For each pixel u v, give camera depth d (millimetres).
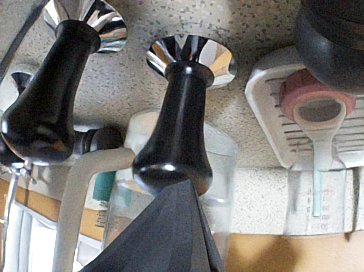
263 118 180
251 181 360
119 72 189
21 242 885
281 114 197
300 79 138
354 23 56
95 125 305
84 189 176
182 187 86
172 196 84
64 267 146
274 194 333
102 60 176
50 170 688
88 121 296
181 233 58
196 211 74
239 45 142
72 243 157
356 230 242
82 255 510
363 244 238
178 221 65
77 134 291
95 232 510
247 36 134
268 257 313
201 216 78
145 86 203
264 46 139
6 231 553
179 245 53
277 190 333
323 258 266
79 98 241
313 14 70
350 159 244
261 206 336
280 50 129
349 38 62
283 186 330
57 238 154
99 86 213
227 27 131
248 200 350
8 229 562
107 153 199
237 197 361
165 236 69
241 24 126
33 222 953
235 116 227
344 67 71
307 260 279
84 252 515
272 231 311
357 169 276
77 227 165
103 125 301
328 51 73
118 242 65
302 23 82
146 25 138
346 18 57
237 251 342
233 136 270
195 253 51
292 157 274
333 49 71
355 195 264
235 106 211
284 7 108
